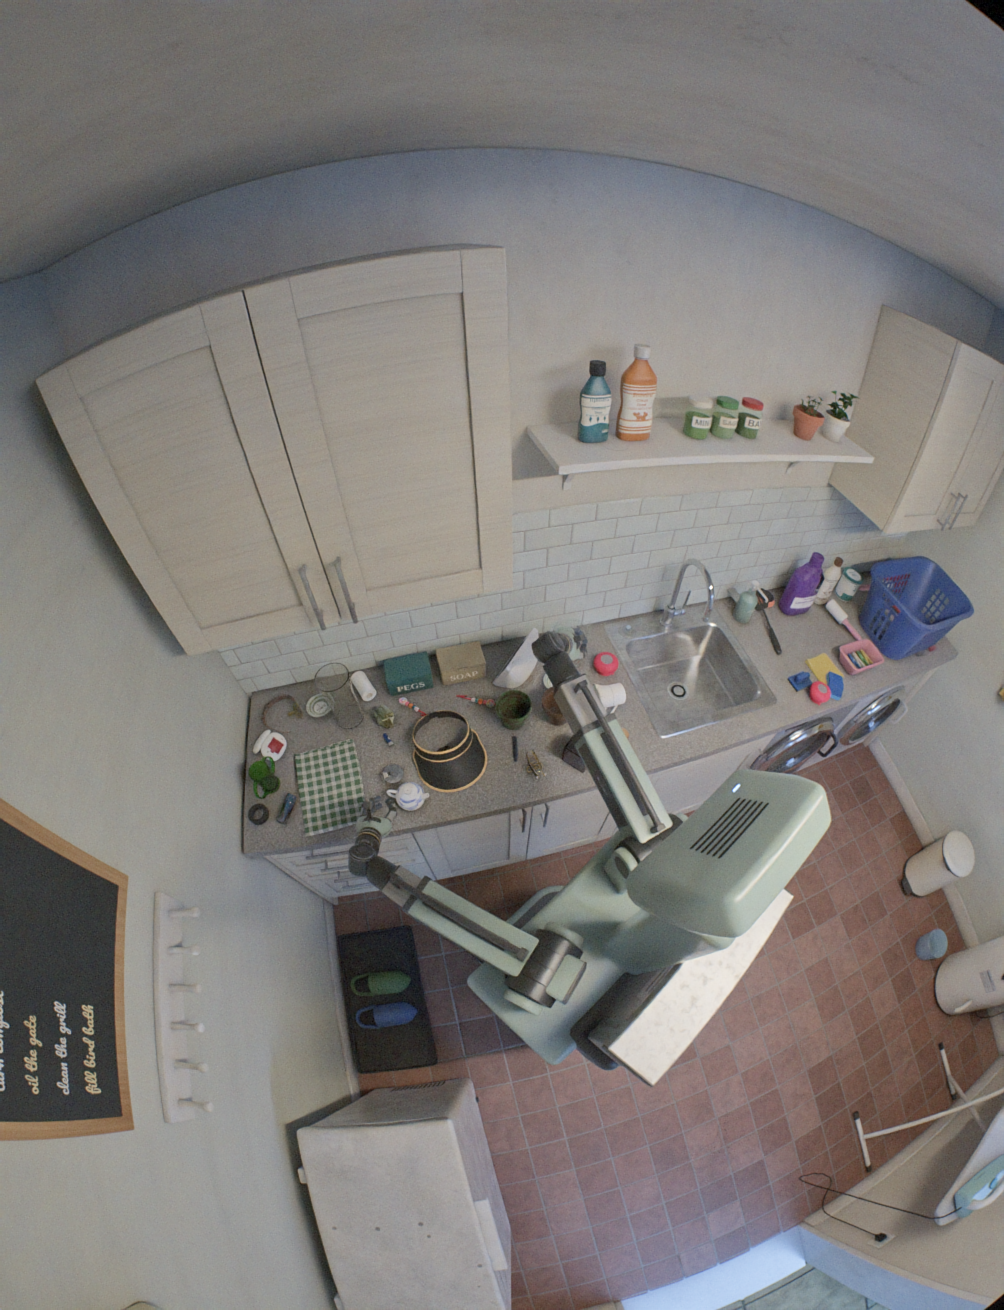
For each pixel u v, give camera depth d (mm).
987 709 1406
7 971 359
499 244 777
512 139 529
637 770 951
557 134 483
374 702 1603
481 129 457
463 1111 1045
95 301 626
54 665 672
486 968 901
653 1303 640
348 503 863
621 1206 1033
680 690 1755
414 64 203
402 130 429
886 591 1453
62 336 647
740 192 677
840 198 477
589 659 1666
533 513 1345
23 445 584
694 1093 1332
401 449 804
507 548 1018
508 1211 1069
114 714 845
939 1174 504
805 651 1623
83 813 671
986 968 1022
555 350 992
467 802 1358
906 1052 1161
